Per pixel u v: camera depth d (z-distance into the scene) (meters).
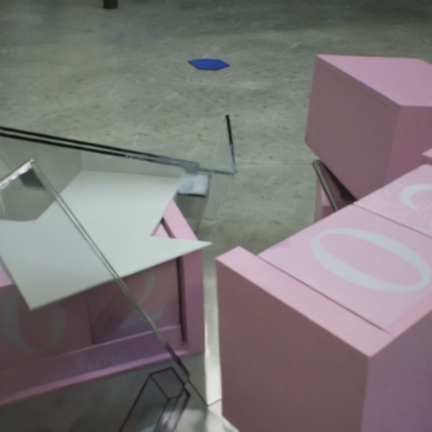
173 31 1.046
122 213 0.328
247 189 0.508
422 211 0.210
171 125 0.645
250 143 0.597
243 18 1.134
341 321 0.157
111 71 0.832
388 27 1.044
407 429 0.182
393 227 0.201
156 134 0.622
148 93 0.743
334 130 0.348
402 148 0.277
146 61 0.875
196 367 0.324
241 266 0.180
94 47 0.954
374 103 0.294
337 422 0.164
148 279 0.304
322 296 0.166
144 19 1.141
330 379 0.160
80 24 1.110
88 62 0.875
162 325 0.322
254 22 1.101
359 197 0.312
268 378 0.185
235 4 1.262
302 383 0.171
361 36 0.989
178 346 0.331
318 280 0.176
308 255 0.188
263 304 0.173
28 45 0.973
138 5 1.270
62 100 0.725
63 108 0.699
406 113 0.269
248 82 0.776
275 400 0.186
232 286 0.183
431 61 0.848
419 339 0.162
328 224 0.204
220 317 0.195
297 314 0.162
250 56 0.890
